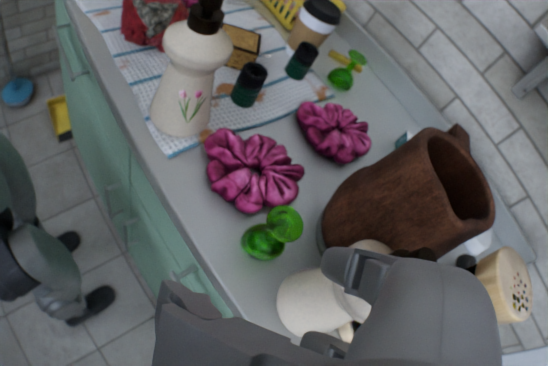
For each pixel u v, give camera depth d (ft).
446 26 1.558
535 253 1.610
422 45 1.725
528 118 1.407
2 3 2.634
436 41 1.647
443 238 0.763
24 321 2.601
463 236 0.756
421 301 0.224
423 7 1.605
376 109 1.804
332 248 0.629
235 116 1.341
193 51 0.843
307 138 1.409
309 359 0.244
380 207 0.876
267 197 1.143
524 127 1.444
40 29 3.391
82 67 1.760
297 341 0.995
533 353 1.753
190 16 0.801
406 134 1.622
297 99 1.549
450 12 1.500
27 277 1.162
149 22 1.191
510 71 1.388
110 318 3.056
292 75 1.594
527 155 1.484
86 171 3.715
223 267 1.026
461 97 1.679
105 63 1.219
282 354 0.245
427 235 0.781
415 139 0.825
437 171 1.029
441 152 0.963
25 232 1.218
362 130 1.527
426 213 0.753
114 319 3.069
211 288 1.350
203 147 1.216
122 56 1.261
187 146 1.180
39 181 3.378
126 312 3.163
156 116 1.086
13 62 3.461
